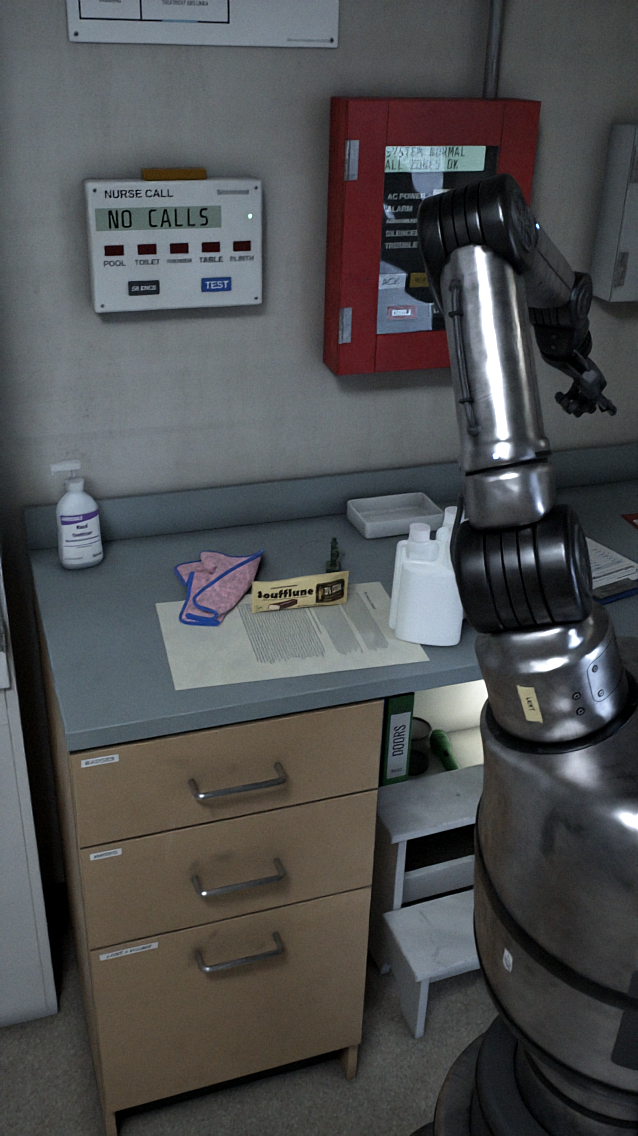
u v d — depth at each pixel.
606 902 0.924
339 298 1.769
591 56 1.801
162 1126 1.852
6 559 1.866
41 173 1.604
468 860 2.189
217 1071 1.783
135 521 1.896
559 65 1.790
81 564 1.788
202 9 1.572
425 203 0.990
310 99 1.683
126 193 1.613
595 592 1.754
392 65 1.701
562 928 0.964
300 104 1.681
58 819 2.111
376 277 1.763
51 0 1.507
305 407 1.922
